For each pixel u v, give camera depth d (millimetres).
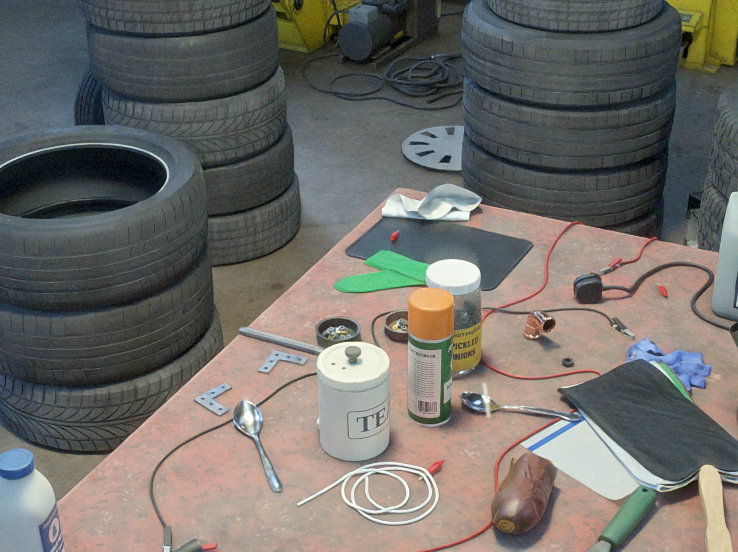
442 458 1724
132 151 3270
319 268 2200
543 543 1572
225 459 1727
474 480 1682
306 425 1794
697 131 4929
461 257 2225
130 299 2968
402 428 1786
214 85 3665
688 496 1649
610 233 2305
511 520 1545
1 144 3229
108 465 1718
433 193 2379
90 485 1681
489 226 2334
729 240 1969
